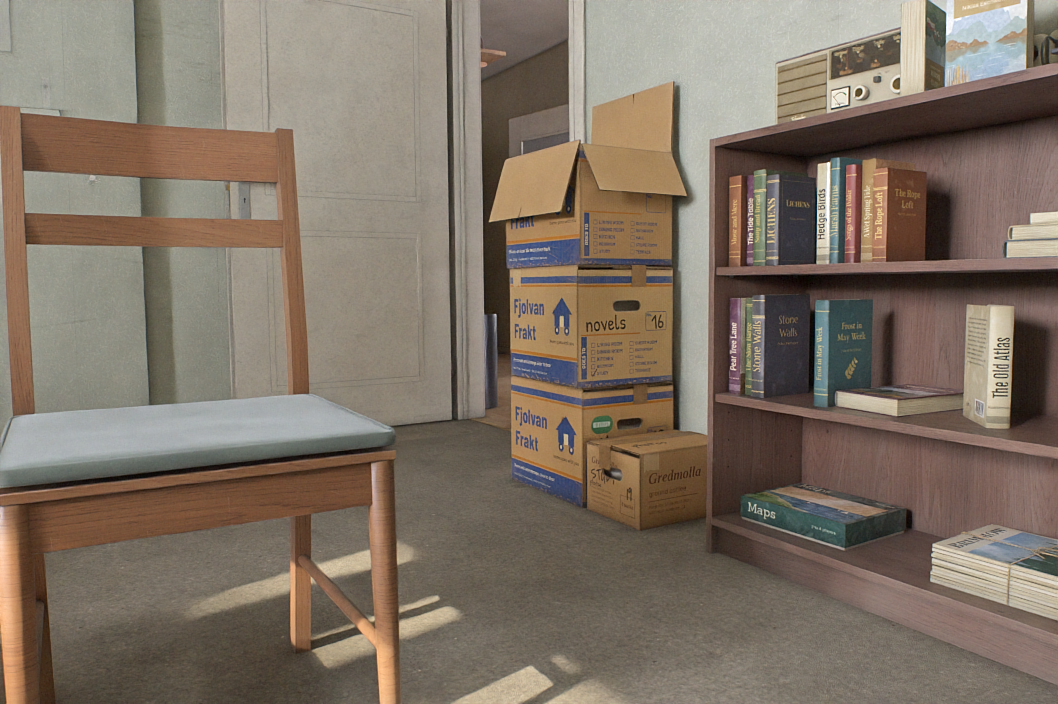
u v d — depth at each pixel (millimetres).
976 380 1423
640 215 2298
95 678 1279
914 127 1578
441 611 1548
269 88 3209
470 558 1850
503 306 7398
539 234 2369
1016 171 1518
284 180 1302
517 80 6987
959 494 1648
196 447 870
